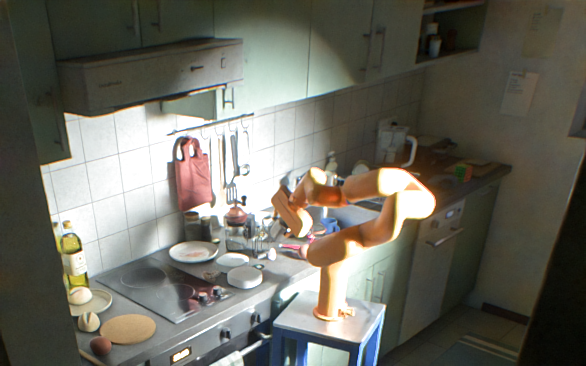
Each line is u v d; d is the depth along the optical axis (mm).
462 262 3300
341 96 2862
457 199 2837
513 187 3168
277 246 2405
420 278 2981
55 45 1510
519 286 3370
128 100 1566
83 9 1521
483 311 3594
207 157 2341
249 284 2078
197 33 1786
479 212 3178
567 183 2959
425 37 2964
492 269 3452
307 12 2058
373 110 3087
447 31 3076
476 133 3199
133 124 2129
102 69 1480
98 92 1498
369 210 2692
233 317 2041
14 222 1036
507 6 2838
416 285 2982
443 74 3203
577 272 280
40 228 1075
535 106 2925
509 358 3150
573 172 2918
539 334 307
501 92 3018
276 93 2116
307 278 2301
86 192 2112
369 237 1760
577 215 270
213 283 2151
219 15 1814
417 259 2869
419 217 1706
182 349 1925
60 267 1139
